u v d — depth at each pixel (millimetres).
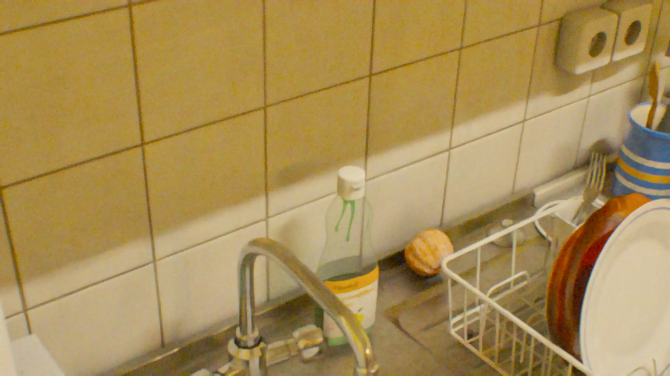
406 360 1106
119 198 936
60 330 966
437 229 1302
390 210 1226
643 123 1413
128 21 849
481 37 1179
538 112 1338
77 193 901
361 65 1067
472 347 1103
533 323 1182
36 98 825
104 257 959
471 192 1324
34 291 922
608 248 941
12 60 794
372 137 1136
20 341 759
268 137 1028
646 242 1007
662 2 1418
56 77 828
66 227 911
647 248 1011
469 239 1331
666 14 1440
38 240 897
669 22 1457
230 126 985
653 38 1449
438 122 1204
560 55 1292
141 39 867
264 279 1132
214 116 965
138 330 1038
